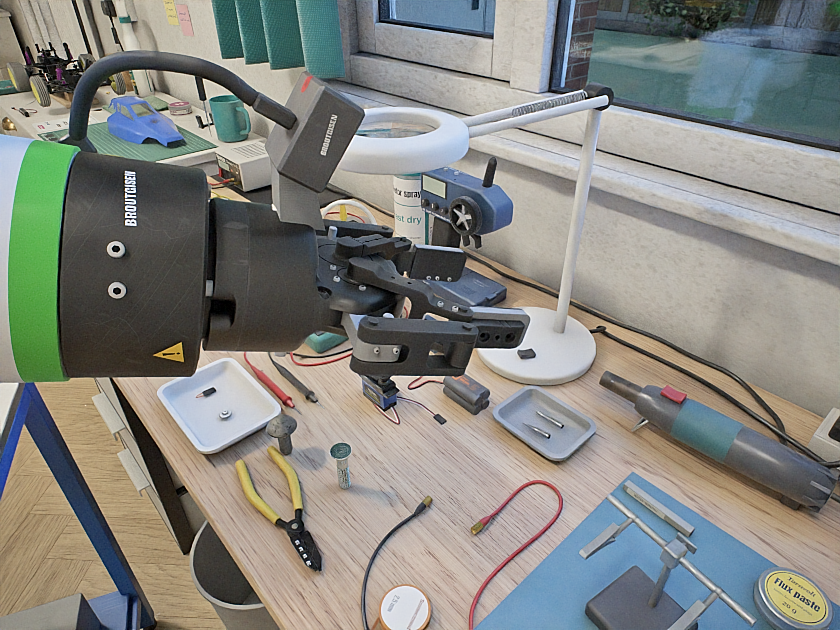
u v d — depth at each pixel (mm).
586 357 704
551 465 583
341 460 534
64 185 211
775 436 614
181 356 239
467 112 957
